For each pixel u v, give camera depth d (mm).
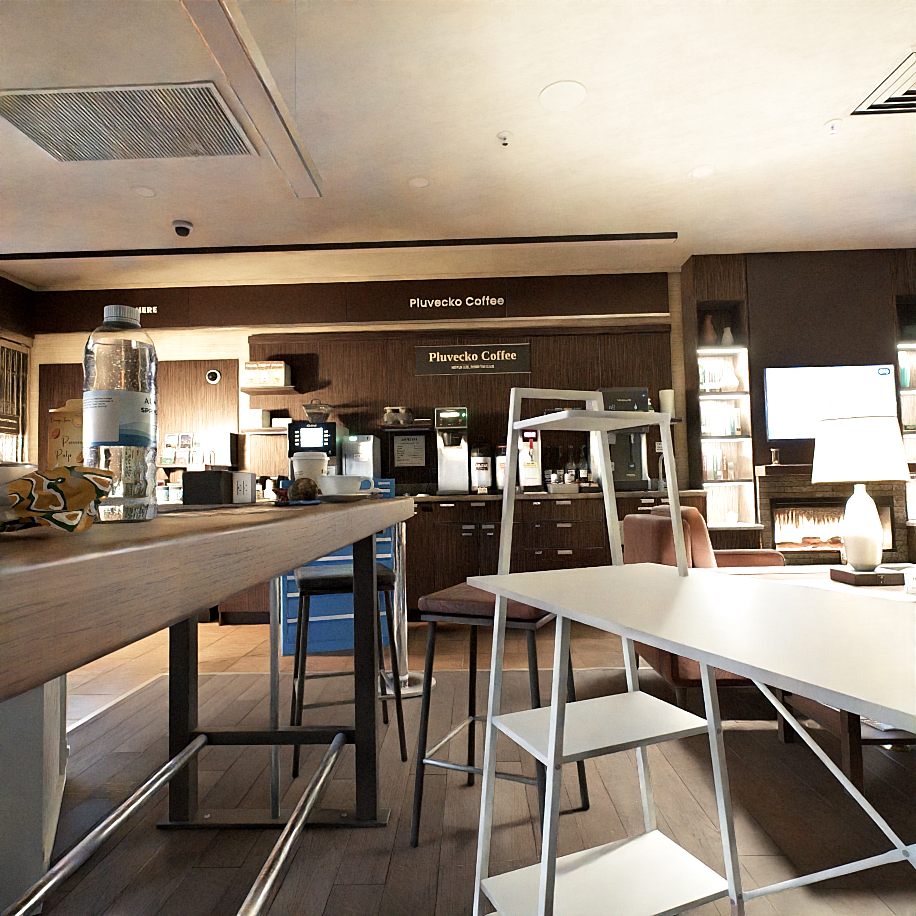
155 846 1664
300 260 4796
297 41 2469
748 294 4807
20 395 5126
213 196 3738
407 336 5102
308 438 4557
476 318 5116
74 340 5237
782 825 1701
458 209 3980
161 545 377
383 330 5164
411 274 5155
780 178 3664
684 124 3094
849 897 1402
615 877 1318
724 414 4920
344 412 5115
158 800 1915
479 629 4156
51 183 3543
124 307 577
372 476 4608
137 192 3664
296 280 5177
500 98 2857
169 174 3471
